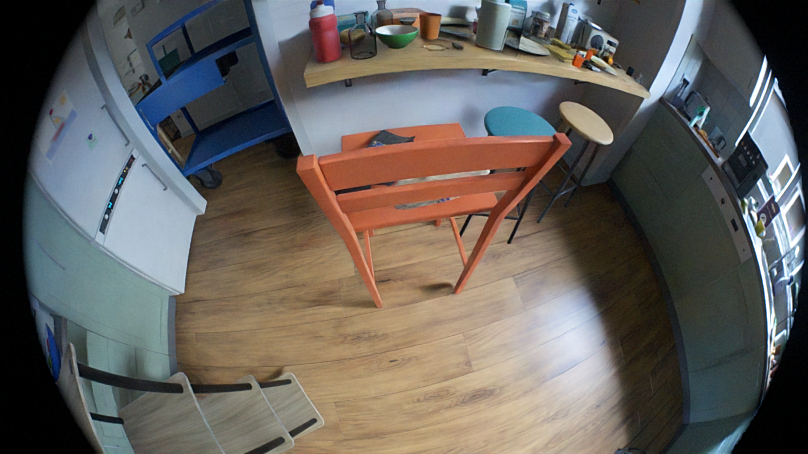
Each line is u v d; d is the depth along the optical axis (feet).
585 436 2.369
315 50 1.618
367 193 1.305
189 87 2.621
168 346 2.670
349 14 2.128
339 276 3.896
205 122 6.091
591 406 2.667
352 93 3.389
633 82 2.353
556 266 4.035
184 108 3.775
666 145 2.914
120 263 1.894
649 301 3.557
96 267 1.281
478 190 1.476
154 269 2.632
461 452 2.500
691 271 2.639
